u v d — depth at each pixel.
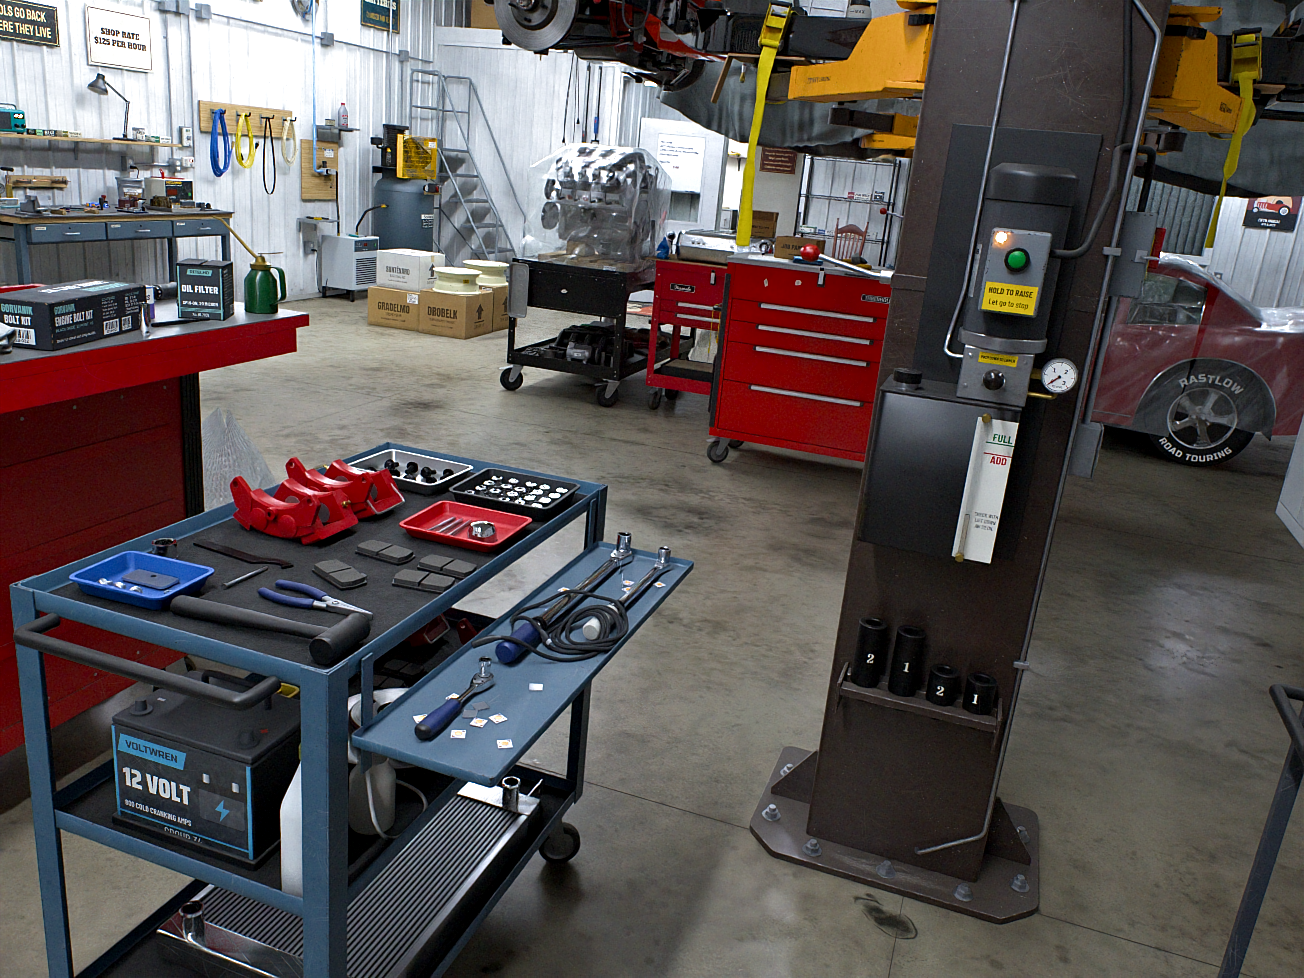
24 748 2.686
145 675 1.346
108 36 7.538
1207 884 2.582
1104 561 4.839
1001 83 2.010
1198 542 5.245
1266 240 10.149
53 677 2.423
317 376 7.029
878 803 2.506
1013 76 2.013
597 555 2.157
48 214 6.633
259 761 1.516
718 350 5.633
